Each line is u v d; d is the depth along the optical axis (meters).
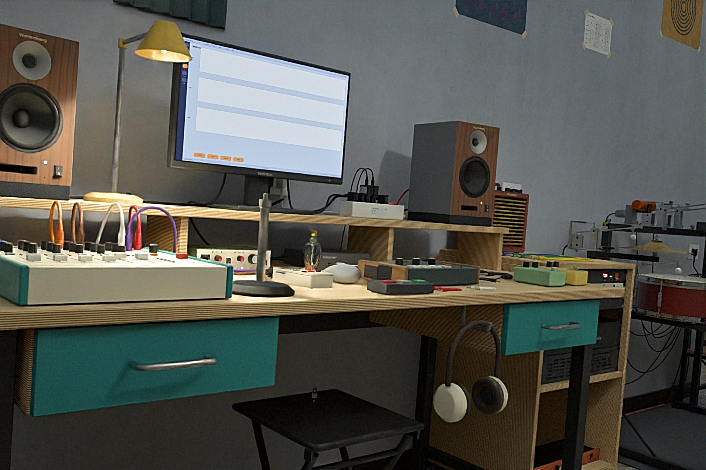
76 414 1.667
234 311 1.090
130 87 1.687
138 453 1.778
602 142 3.075
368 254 1.808
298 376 2.090
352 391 2.236
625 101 3.172
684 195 3.628
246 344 1.124
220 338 1.092
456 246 2.504
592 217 3.072
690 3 3.496
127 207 1.367
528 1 2.656
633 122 3.233
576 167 2.959
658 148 3.407
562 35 2.816
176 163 1.553
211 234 1.862
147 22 1.701
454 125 2.003
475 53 2.485
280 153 1.728
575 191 2.969
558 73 2.820
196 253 1.491
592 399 2.516
